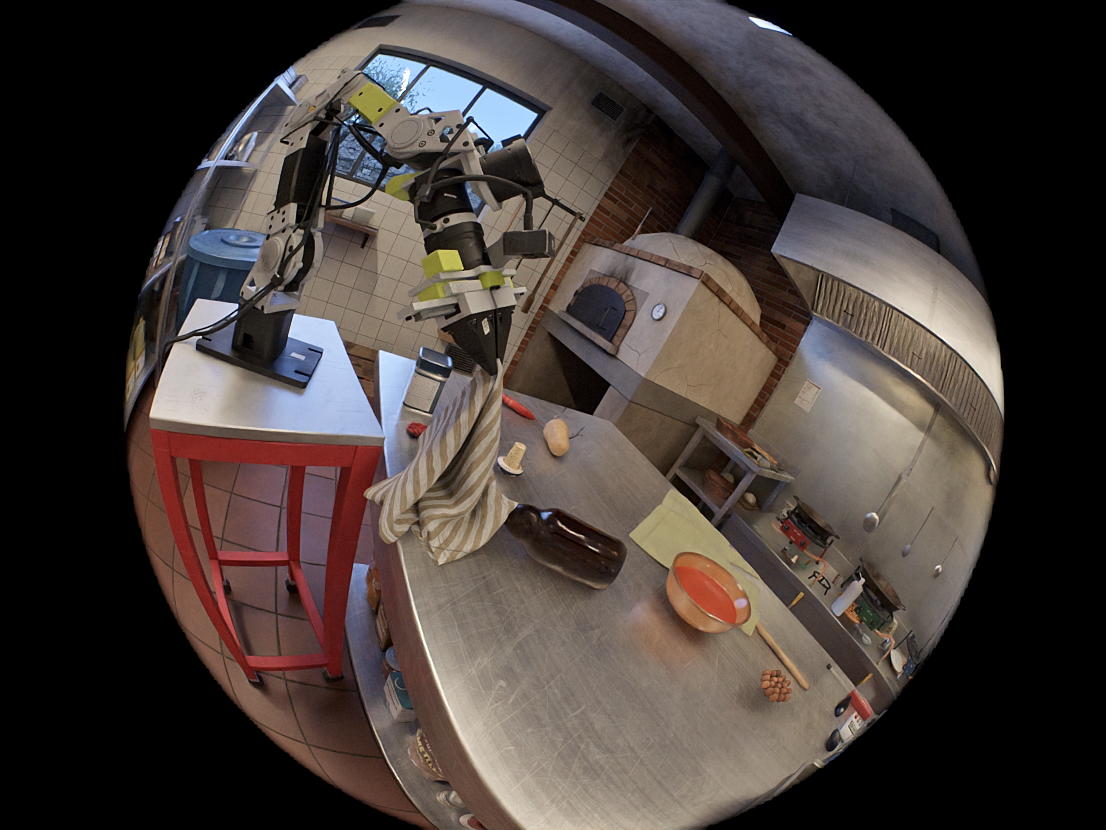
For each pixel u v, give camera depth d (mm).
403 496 338
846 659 1013
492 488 422
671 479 2301
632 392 2017
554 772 172
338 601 509
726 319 2041
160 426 169
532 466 636
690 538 661
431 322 2588
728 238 3116
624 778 178
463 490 378
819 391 2219
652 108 2247
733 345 2192
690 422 2381
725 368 2269
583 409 3409
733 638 433
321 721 497
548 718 228
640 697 285
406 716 527
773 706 302
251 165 1073
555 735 212
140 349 535
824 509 2000
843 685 343
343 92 238
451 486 397
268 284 311
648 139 2450
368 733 568
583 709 250
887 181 1097
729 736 245
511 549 421
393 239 2138
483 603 324
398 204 2019
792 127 1424
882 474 1694
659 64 1334
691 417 2358
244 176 1221
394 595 412
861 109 643
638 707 271
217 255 670
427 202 303
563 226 2631
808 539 1574
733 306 1996
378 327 2412
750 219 2924
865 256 1261
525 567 404
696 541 659
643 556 546
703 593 458
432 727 271
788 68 815
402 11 809
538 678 268
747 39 751
